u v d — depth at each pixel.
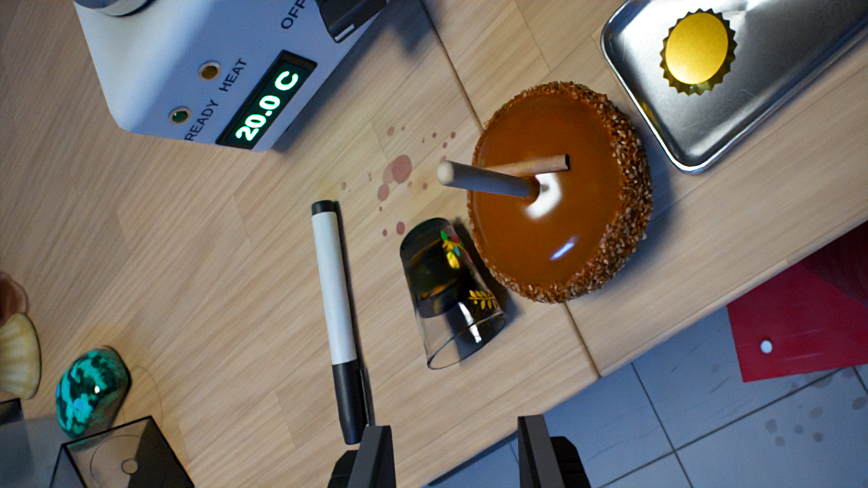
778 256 0.238
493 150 0.232
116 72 0.282
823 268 0.641
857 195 0.223
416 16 0.328
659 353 1.084
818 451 0.956
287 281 0.395
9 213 0.619
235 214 0.421
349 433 0.350
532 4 0.290
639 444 1.113
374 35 0.344
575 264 0.222
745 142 0.243
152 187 0.475
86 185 0.531
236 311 0.425
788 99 0.229
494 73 0.303
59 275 0.566
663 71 0.255
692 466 1.063
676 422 1.074
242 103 0.322
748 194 0.243
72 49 0.532
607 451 1.147
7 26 0.599
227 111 0.320
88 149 0.525
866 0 0.216
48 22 0.553
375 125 0.347
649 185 0.227
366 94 0.350
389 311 0.349
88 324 0.541
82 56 0.523
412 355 0.341
